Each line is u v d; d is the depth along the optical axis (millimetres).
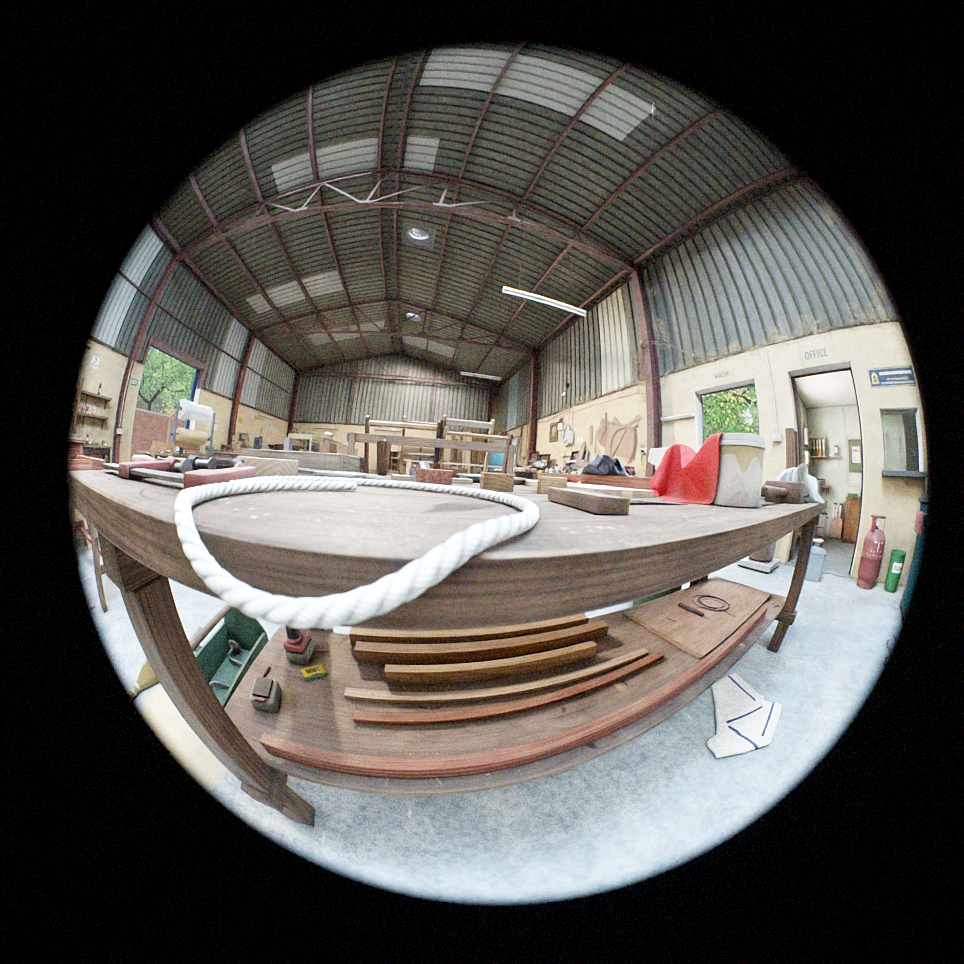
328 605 65
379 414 11324
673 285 3178
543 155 1987
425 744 330
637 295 3709
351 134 1147
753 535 178
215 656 401
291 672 414
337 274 5095
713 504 364
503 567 103
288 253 3479
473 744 348
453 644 667
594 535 143
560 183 2510
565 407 6852
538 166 2249
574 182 2424
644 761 361
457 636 714
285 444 5244
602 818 193
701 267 2522
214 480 128
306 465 521
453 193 3078
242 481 162
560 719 424
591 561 116
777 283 1399
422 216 3727
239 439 5929
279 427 8987
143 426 3444
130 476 73
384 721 362
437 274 5569
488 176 2624
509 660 610
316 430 10364
